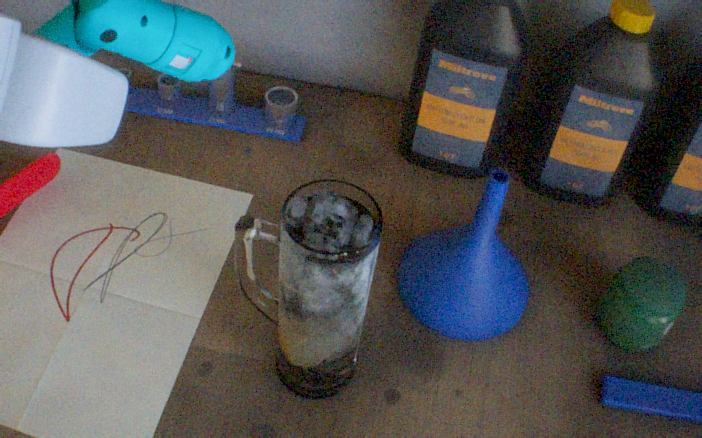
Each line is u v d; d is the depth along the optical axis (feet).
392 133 2.763
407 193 2.577
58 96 1.188
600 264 2.461
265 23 2.760
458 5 2.228
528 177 2.616
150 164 2.545
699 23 2.432
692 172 2.437
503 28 2.226
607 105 2.299
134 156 2.562
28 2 2.836
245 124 2.692
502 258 2.197
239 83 2.860
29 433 1.873
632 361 2.221
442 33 2.271
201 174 2.538
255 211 2.458
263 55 2.865
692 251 2.544
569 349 2.231
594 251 2.496
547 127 2.448
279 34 2.785
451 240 2.210
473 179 2.654
